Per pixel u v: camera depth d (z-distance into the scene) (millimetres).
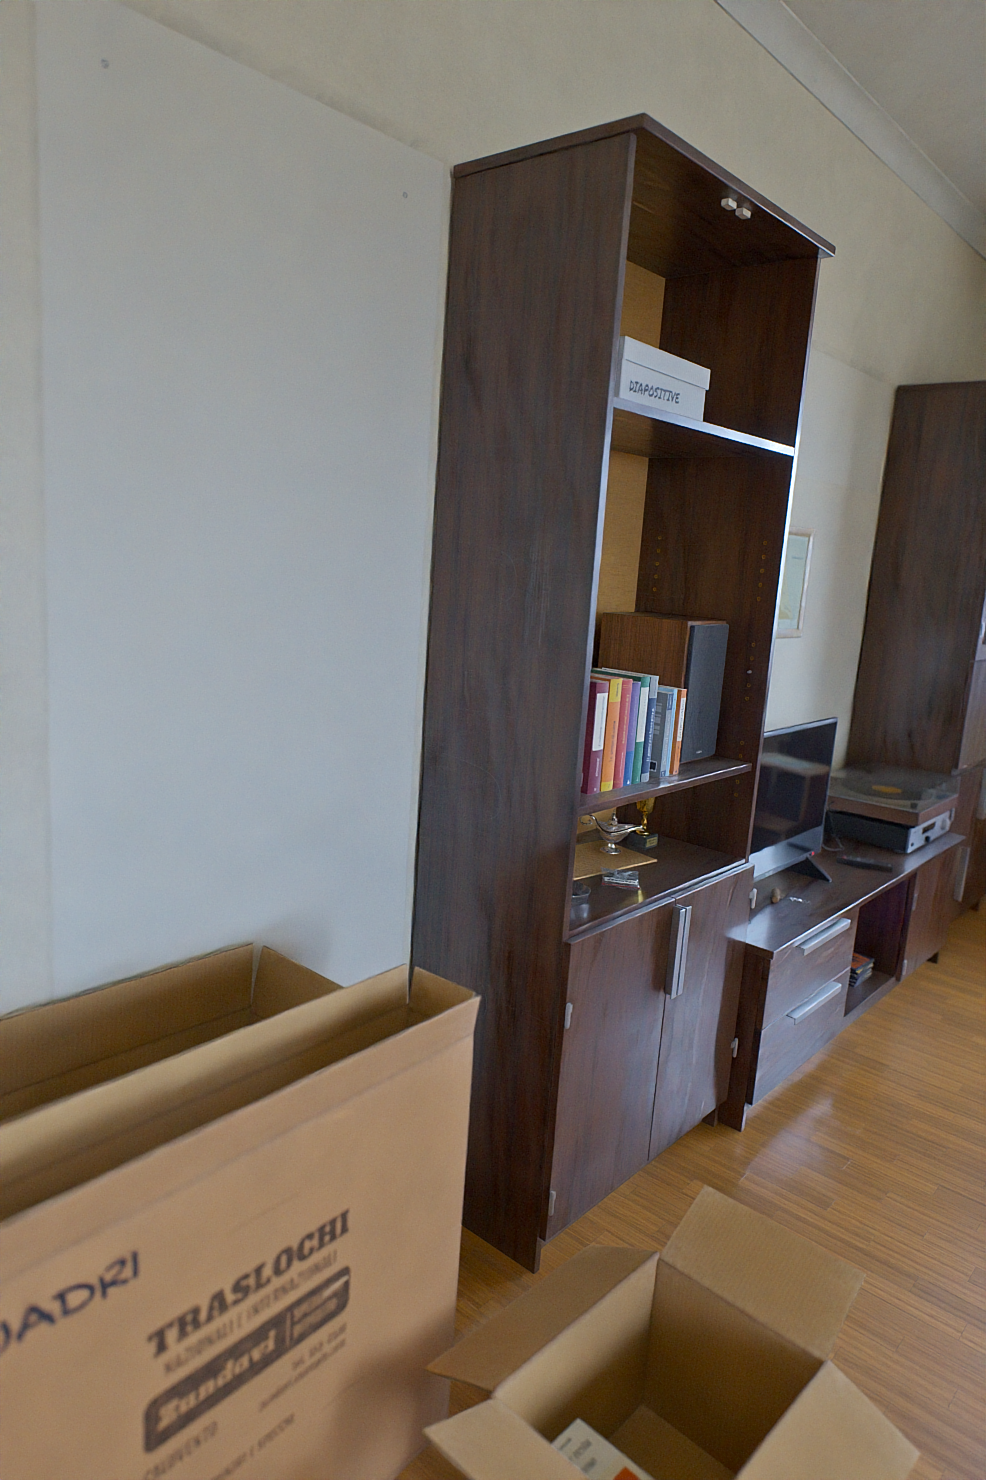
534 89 1927
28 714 1387
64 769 1441
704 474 2319
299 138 1554
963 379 4110
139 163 1371
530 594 1771
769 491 2216
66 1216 955
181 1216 1078
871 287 3265
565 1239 2036
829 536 3357
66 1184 1112
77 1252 980
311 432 1668
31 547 1350
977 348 4176
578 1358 1455
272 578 1660
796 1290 1486
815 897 2763
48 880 1452
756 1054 2416
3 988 1428
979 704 3612
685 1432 1581
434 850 2002
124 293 1387
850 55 2651
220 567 1580
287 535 1667
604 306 1609
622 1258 1596
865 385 3366
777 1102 2615
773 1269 1521
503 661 1829
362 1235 1327
